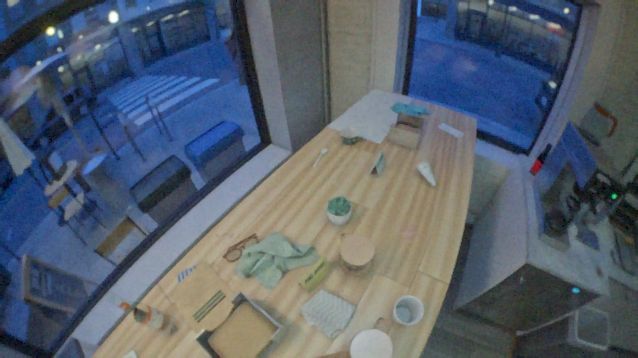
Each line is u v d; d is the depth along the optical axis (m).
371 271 0.609
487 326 1.157
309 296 0.567
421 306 0.450
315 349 0.459
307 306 0.535
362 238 0.555
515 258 0.802
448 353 1.091
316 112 1.881
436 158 0.953
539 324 0.819
